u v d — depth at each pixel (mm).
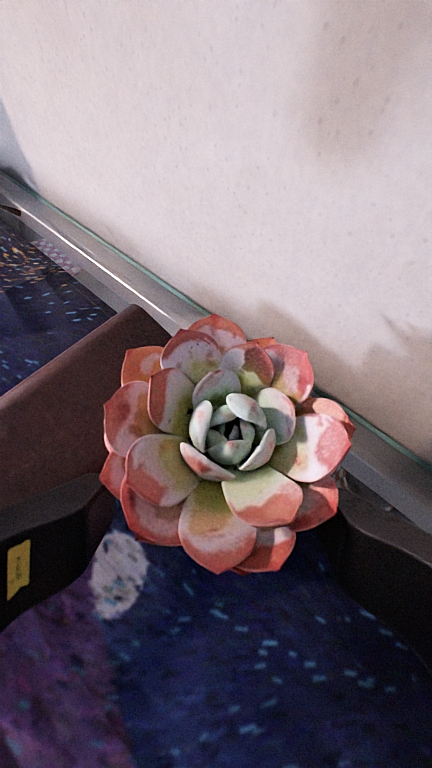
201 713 111
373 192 114
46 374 134
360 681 120
